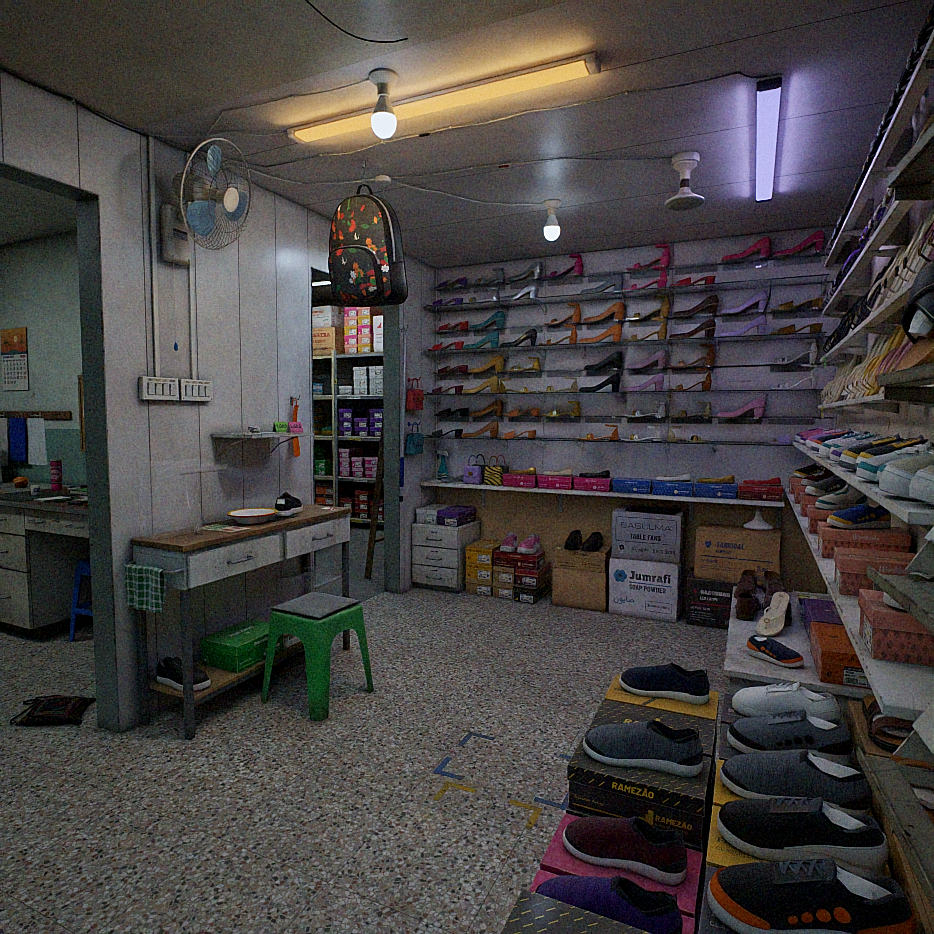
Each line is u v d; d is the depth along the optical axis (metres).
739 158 2.613
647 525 3.756
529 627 3.623
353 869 1.678
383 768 2.164
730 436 3.816
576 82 2.026
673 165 2.617
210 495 2.762
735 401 3.791
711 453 3.870
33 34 1.762
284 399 3.176
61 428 4.029
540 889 1.225
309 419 3.361
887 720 1.551
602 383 3.960
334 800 1.981
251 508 2.863
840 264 3.507
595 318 4.040
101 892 1.588
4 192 3.178
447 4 1.634
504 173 2.794
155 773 2.123
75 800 1.969
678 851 1.308
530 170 2.758
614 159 2.601
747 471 3.788
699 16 1.685
